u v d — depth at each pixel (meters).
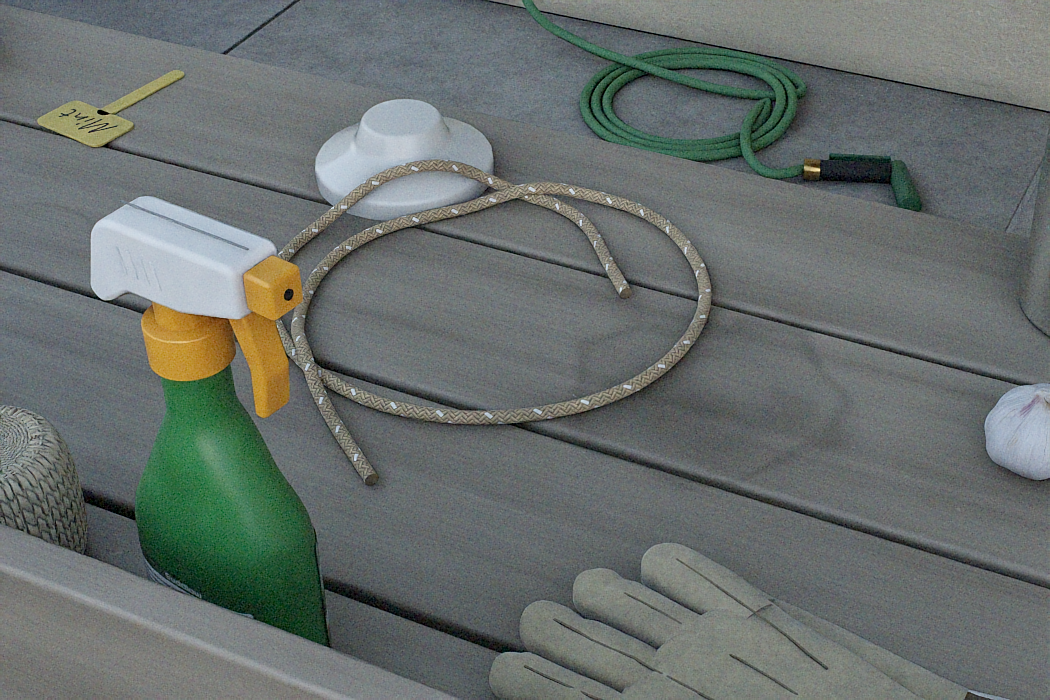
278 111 1.130
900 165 2.643
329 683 0.566
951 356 0.895
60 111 1.134
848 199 1.021
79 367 0.910
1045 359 0.890
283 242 1.002
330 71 3.015
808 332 0.915
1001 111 2.829
